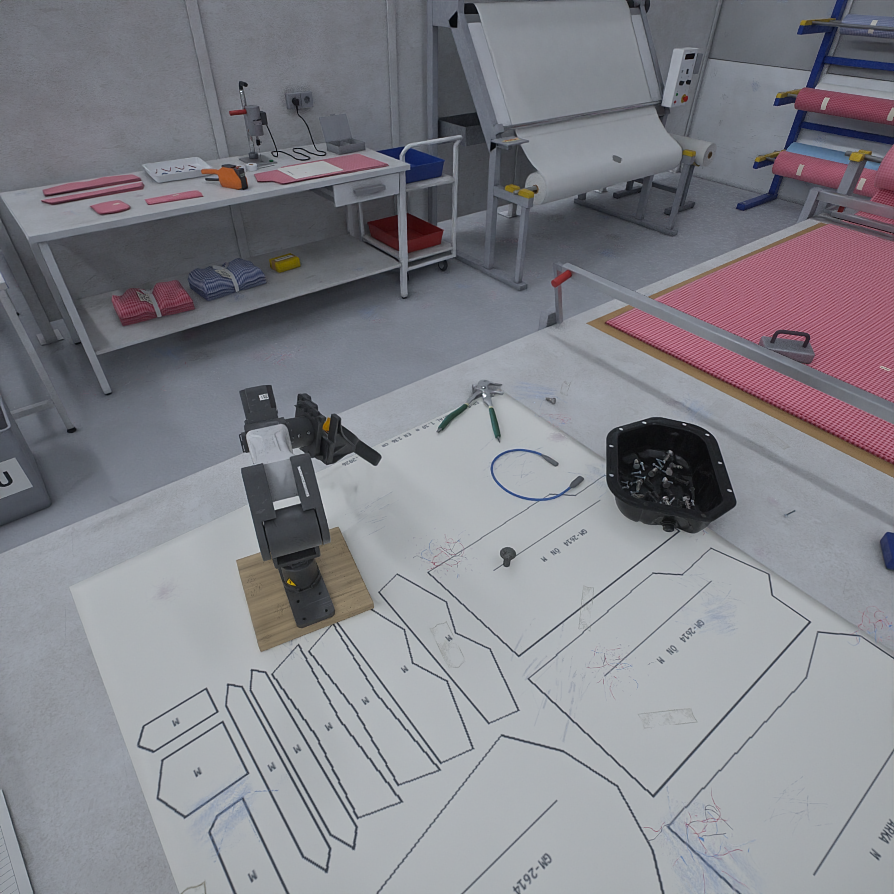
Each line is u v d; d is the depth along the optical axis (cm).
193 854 77.2
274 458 79.1
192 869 76.0
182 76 318.4
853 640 103.3
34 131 291.8
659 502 128.7
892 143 488.2
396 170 339.1
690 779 85.2
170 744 87.9
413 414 152.6
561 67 401.7
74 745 87.6
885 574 114.6
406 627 103.9
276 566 101.6
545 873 76.2
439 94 419.8
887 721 92.2
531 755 87.5
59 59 283.8
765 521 125.1
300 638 101.9
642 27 445.5
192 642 101.0
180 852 77.4
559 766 86.4
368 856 77.3
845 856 78.1
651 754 87.9
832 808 82.6
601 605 108.1
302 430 106.8
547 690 95.3
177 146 334.0
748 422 152.1
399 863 76.8
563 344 181.8
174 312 321.6
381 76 386.7
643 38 446.1
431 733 89.8
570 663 99.1
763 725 91.5
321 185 315.4
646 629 104.3
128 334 304.2
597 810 81.9
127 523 122.0
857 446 144.8
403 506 126.9
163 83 314.7
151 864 76.3
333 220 418.9
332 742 88.5
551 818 81.1
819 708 93.7
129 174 318.4
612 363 173.6
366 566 114.2
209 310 326.1
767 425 151.2
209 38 317.1
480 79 364.6
